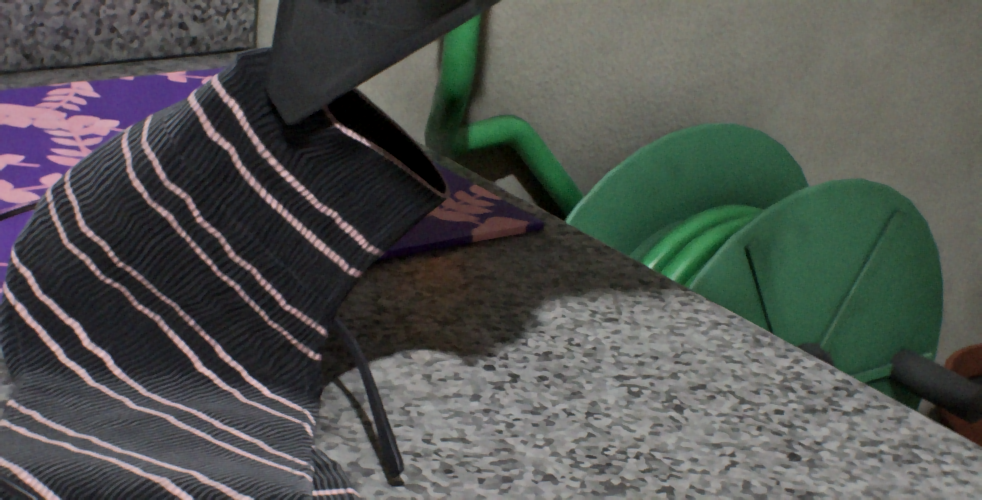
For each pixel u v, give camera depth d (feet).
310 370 1.684
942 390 3.430
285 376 1.700
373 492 1.568
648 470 1.658
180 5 2.707
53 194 1.676
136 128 1.620
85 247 1.660
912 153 4.116
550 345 1.896
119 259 1.658
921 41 3.980
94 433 1.563
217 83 1.531
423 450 1.649
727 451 1.711
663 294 2.060
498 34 3.207
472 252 2.120
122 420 1.593
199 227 1.603
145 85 2.560
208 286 1.650
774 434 1.755
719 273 3.097
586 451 1.681
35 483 1.436
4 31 2.546
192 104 1.550
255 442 1.570
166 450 1.526
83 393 1.657
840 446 1.745
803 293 3.268
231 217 1.589
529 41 3.260
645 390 1.817
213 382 1.697
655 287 2.077
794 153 3.851
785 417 1.793
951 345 4.526
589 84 3.394
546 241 2.179
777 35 3.674
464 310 1.958
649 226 3.452
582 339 1.919
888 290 3.432
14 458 1.477
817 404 1.828
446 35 2.776
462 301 1.981
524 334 1.915
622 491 1.616
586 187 3.494
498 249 2.138
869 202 3.289
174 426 1.587
